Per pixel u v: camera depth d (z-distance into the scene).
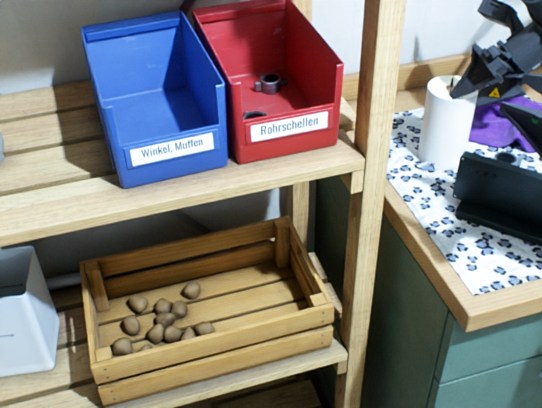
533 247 0.912
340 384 1.235
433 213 0.974
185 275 1.252
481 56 0.911
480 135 1.121
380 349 1.180
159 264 1.291
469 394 1.009
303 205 1.313
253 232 1.235
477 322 0.838
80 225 0.798
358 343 1.127
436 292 0.904
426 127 1.028
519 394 1.059
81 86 1.042
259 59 1.035
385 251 1.057
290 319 1.056
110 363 0.994
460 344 0.910
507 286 0.858
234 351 1.075
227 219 1.349
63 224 0.790
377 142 0.857
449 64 1.247
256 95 0.996
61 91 1.032
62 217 0.795
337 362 1.154
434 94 0.984
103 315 1.206
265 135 0.843
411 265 0.968
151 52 0.976
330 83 0.870
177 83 1.020
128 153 0.797
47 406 1.075
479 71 0.940
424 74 1.245
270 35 1.016
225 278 1.268
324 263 1.420
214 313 1.201
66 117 0.972
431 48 1.234
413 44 1.217
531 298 0.843
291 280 1.259
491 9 0.960
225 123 0.821
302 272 1.208
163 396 1.083
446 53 1.252
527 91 1.237
